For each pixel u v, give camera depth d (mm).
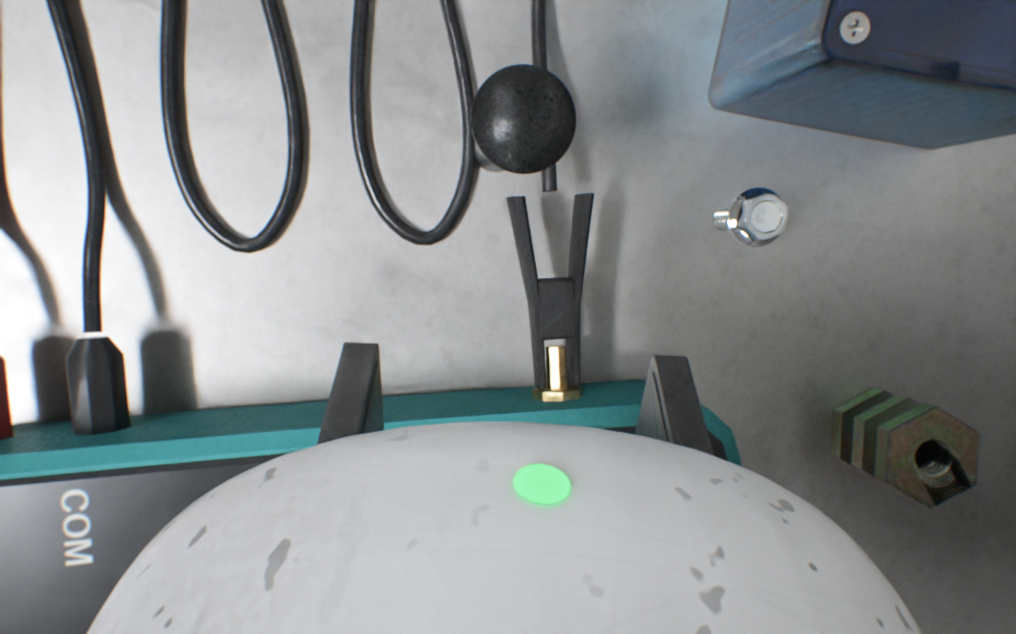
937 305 226
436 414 182
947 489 204
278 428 176
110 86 193
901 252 223
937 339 227
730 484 68
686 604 56
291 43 197
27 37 191
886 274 223
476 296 209
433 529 58
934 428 202
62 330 198
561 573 56
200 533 66
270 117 198
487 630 52
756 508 66
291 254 202
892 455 201
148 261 198
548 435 68
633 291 215
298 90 199
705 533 61
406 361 209
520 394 200
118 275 198
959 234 224
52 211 195
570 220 211
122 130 195
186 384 202
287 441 171
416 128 203
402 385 209
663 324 217
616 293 214
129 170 196
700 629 54
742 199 194
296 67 198
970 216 224
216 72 196
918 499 203
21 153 193
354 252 204
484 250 208
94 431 180
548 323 190
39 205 194
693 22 209
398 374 209
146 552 70
